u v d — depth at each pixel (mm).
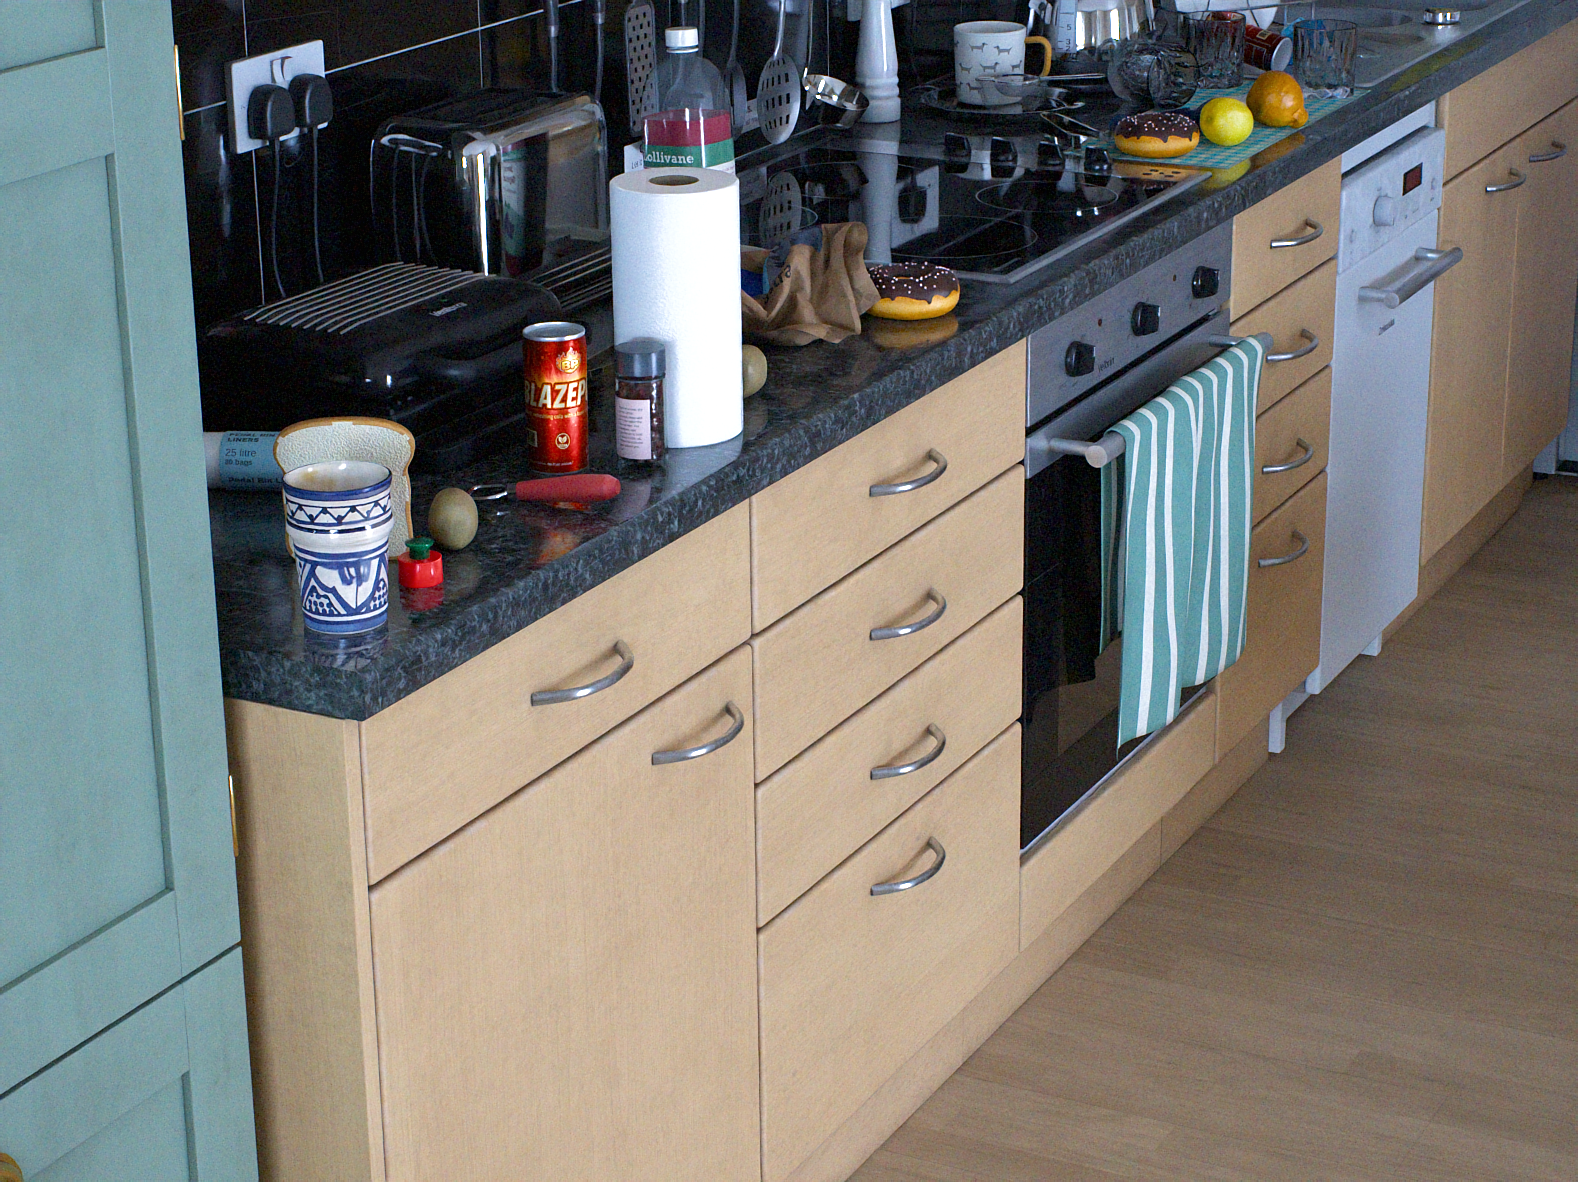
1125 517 3595
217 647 2335
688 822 2860
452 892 2527
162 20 2179
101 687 2237
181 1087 2387
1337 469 4394
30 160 2083
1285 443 4173
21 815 2181
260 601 2484
